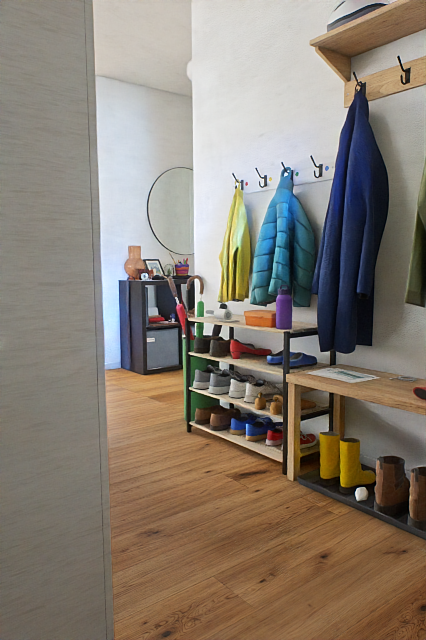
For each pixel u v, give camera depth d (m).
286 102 2.488
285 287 2.354
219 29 2.833
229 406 2.962
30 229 0.914
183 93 4.637
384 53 2.057
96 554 1.053
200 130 3.038
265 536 1.718
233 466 2.312
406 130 2.009
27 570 0.967
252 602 1.385
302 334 2.195
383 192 2.095
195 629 1.285
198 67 3.006
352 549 1.636
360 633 1.266
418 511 1.718
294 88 2.442
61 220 0.946
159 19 3.228
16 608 0.960
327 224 2.136
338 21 1.952
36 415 0.951
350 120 2.114
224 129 2.866
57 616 1.012
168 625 1.300
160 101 4.547
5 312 0.900
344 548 1.642
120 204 4.402
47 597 0.996
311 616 1.328
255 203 2.715
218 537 1.715
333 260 2.116
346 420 2.353
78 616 1.040
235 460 2.382
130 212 4.466
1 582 0.939
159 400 3.438
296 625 1.296
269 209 2.448
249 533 1.738
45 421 0.962
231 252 2.671
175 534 1.736
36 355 0.941
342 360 2.344
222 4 2.797
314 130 2.367
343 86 2.223
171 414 3.117
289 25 2.435
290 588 1.443
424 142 1.955
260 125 2.641
